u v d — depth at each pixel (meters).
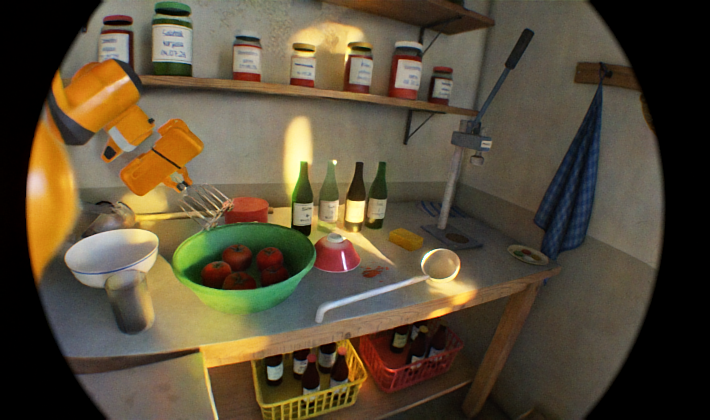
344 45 0.963
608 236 0.780
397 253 0.823
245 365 1.062
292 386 0.997
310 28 0.901
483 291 0.698
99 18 0.652
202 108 0.867
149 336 0.441
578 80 0.818
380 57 1.026
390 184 1.248
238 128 0.932
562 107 0.895
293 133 1.008
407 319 0.687
